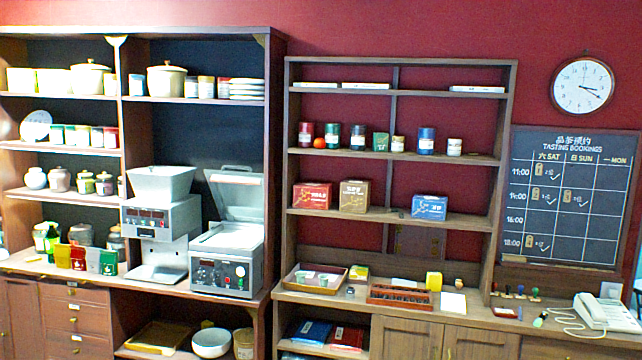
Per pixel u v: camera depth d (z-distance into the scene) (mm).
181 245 2284
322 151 2004
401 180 2167
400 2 2018
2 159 2398
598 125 1929
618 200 1953
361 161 2195
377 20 2055
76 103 2491
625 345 1734
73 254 2297
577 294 1967
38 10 2447
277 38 2021
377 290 2035
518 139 2000
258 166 2313
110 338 2267
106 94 2203
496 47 1963
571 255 2040
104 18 2366
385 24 2050
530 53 1937
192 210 2290
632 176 1916
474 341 1879
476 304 1992
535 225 2052
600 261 2017
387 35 2057
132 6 2317
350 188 2048
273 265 2225
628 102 1887
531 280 2094
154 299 2613
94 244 2642
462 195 2115
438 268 2185
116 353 2279
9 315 2398
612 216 1971
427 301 1956
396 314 1925
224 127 2315
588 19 1864
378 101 2122
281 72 2115
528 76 1956
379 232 2241
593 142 1933
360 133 2011
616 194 1951
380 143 2017
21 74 2338
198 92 2129
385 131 2141
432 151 1967
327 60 1919
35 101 2550
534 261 2075
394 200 2194
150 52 2332
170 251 2306
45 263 2389
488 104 2014
